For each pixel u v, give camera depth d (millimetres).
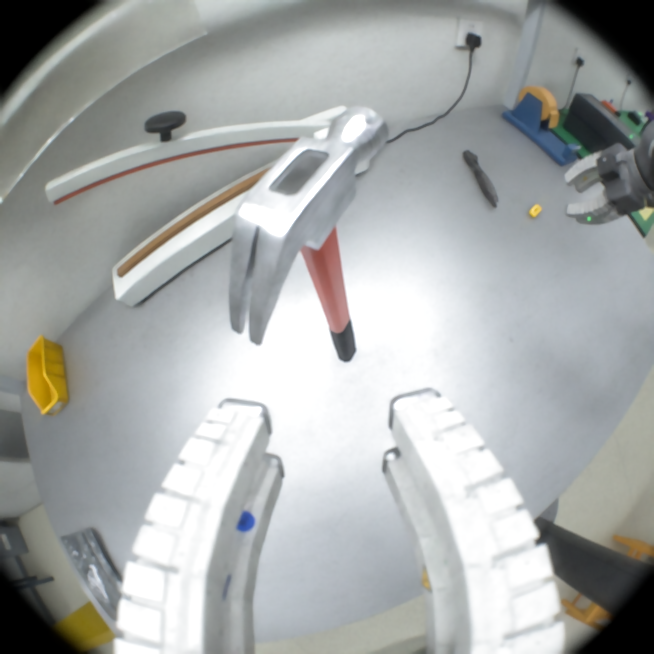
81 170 232
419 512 86
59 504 387
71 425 438
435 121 540
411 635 791
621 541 630
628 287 375
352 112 110
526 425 351
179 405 423
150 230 510
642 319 351
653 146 101
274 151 514
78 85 169
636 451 845
